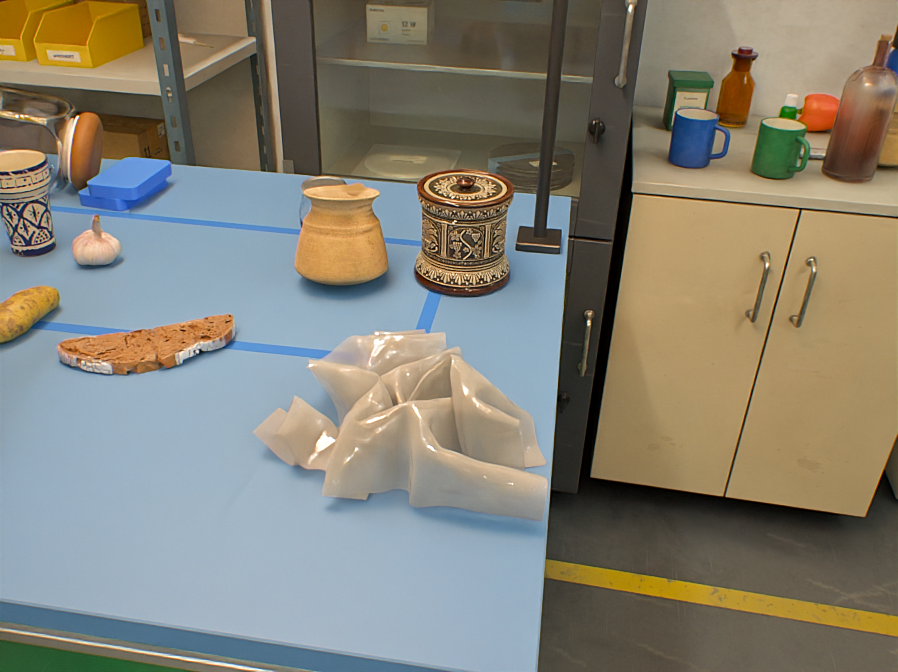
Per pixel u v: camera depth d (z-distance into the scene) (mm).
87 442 738
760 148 1480
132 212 1181
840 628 1568
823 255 1468
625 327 1619
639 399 1697
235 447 737
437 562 626
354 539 644
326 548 635
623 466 1793
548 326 933
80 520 654
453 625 576
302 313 945
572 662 1488
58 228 1128
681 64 1832
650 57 1837
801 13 1734
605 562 1696
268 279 1015
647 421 1721
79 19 1781
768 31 1764
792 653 1516
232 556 626
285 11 1383
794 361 1585
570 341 1601
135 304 953
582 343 1598
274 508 671
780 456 1701
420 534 651
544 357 877
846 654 1517
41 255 1056
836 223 1435
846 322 1524
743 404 1655
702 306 1564
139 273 1020
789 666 1492
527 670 547
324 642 561
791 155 1462
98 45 1667
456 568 621
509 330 924
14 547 628
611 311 1759
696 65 1827
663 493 1881
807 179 1494
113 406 784
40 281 996
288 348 880
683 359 1630
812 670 1486
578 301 1553
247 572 613
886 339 1526
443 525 660
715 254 1506
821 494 1730
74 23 1766
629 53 1311
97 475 700
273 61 2009
